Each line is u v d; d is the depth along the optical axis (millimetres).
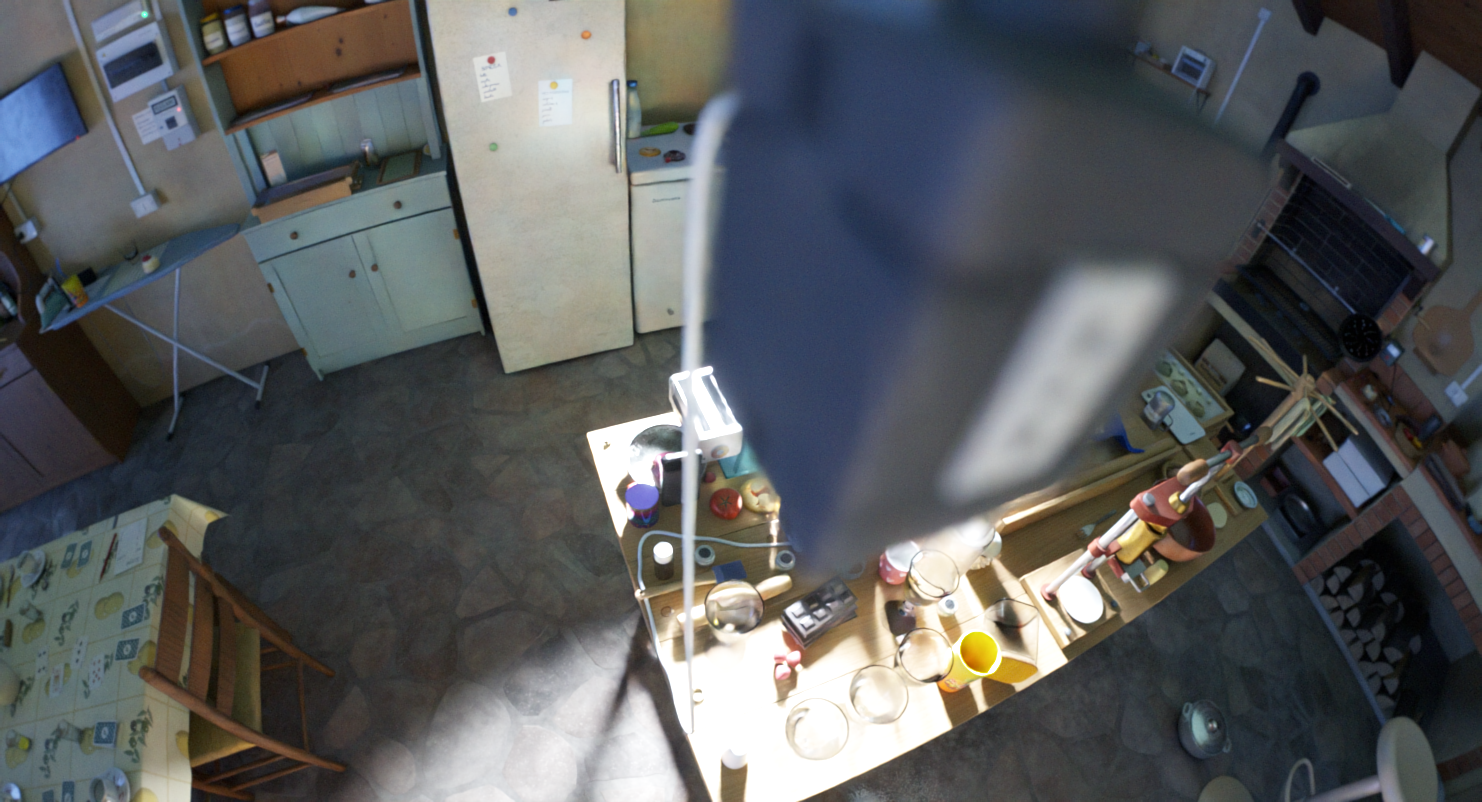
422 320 2343
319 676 1574
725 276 102
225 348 2217
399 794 1411
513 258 1942
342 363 2363
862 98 51
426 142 1971
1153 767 1609
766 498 114
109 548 944
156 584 929
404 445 2153
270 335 2309
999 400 78
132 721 747
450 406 2292
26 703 679
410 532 1927
